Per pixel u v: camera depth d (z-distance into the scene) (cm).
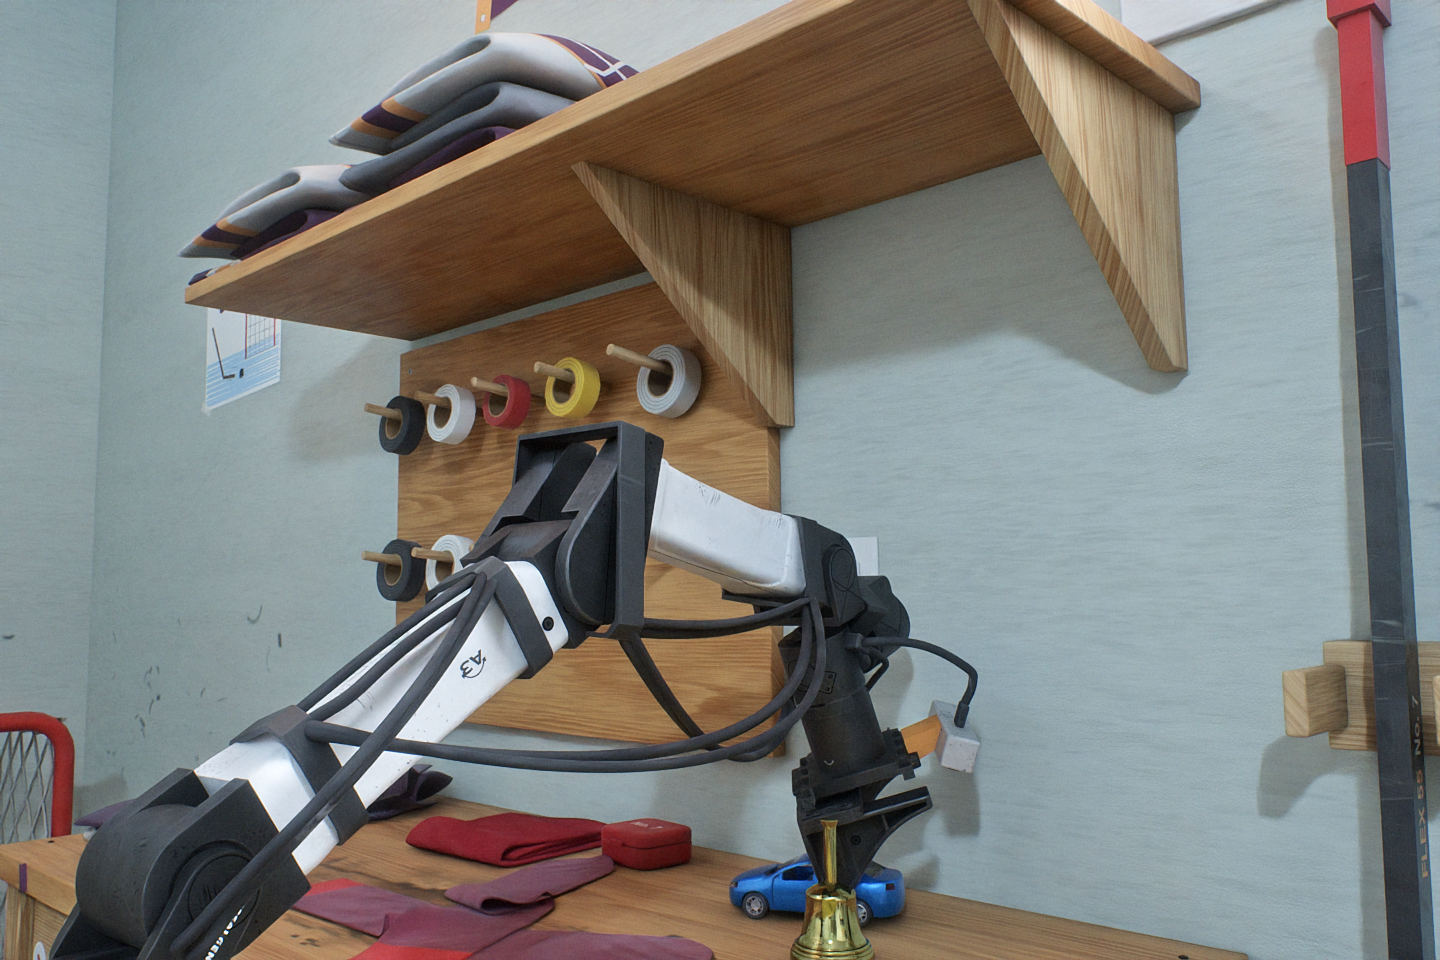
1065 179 79.1
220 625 205.7
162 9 245.4
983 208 102.5
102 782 240.1
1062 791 93.7
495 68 104.9
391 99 112.5
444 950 83.8
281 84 202.9
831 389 113.0
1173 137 90.1
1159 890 87.8
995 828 97.7
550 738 139.5
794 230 117.7
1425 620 76.8
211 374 214.8
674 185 104.9
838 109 88.9
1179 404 89.2
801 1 75.7
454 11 165.2
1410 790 70.9
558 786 137.9
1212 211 88.4
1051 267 97.5
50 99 254.5
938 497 103.7
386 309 148.3
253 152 209.1
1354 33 78.4
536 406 142.1
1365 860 78.4
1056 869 93.7
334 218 118.3
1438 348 77.3
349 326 157.2
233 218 133.1
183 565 218.7
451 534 153.1
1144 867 88.7
